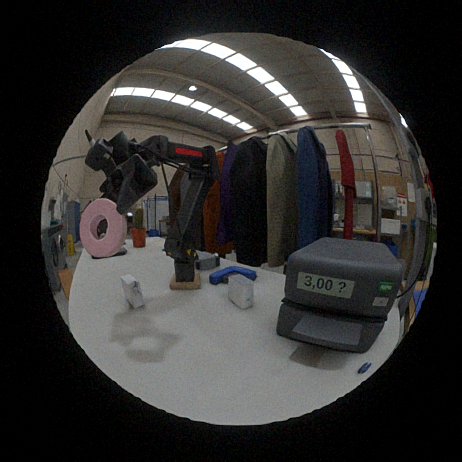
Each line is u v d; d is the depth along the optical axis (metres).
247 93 8.702
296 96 8.289
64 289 0.805
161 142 0.298
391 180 1.821
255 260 0.790
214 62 4.929
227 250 1.112
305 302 0.213
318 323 0.177
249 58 4.595
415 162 0.131
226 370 0.161
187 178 0.999
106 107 5.560
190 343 0.216
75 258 2.450
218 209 1.029
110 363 0.088
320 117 9.663
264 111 11.265
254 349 0.211
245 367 0.169
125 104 6.633
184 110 10.287
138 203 11.081
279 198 0.659
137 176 0.190
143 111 9.019
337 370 0.118
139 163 0.179
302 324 0.182
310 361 0.162
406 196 1.587
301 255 0.224
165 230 6.270
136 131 9.621
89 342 0.098
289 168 0.753
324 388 0.088
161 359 0.160
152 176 0.201
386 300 0.121
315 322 0.181
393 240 1.910
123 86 4.232
